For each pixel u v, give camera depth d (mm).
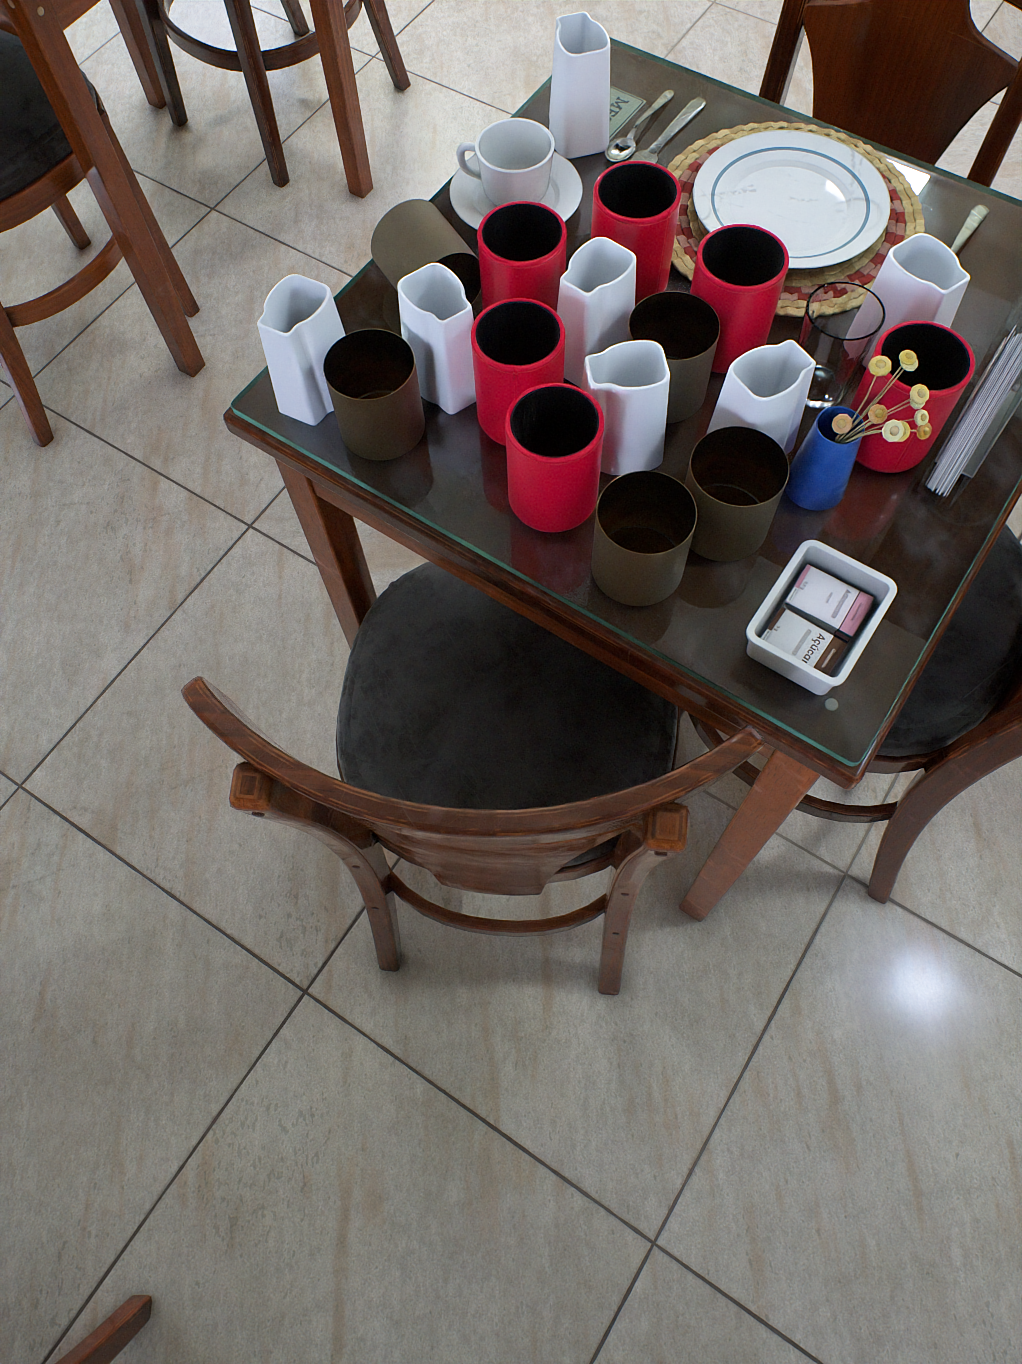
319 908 1540
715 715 911
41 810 1618
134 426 1940
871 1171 1369
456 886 1131
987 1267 1318
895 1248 1330
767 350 827
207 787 1627
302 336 858
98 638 1747
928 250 881
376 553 1805
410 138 2262
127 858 1581
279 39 2422
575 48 1045
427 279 885
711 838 1569
